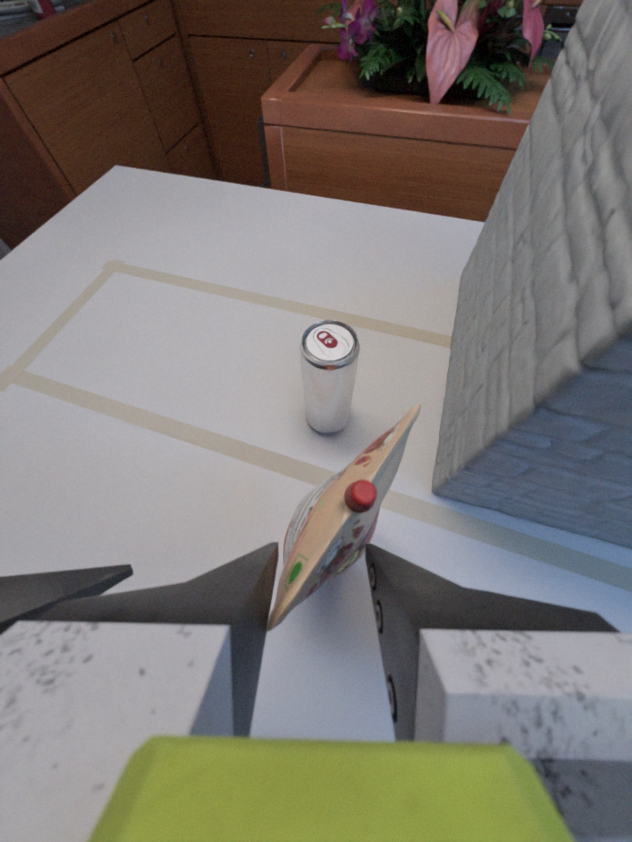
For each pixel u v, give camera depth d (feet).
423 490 1.206
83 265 1.892
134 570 1.099
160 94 4.605
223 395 1.431
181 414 1.390
